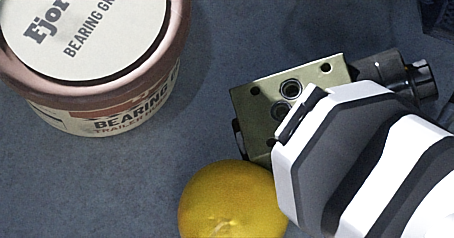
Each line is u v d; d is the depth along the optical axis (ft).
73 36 2.322
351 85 1.481
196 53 2.581
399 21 2.595
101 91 2.275
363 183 1.382
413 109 1.435
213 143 2.506
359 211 1.354
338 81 2.359
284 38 2.588
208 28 2.602
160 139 2.513
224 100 2.540
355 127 1.419
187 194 2.299
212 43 2.589
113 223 2.450
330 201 1.421
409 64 2.405
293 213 1.440
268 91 2.375
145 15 2.333
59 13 2.340
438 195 1.240
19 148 2.515
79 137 2.520
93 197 2.471
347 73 2.361
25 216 2.461
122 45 2.312
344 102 1.416
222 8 2.618
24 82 2.286
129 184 2.479
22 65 2.304
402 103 1.428
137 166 2.493
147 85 2.296
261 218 2.261
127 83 2.279
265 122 2.355
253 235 2.254
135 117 2.459
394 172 1.339
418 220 1.241
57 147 2.513
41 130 2.528
